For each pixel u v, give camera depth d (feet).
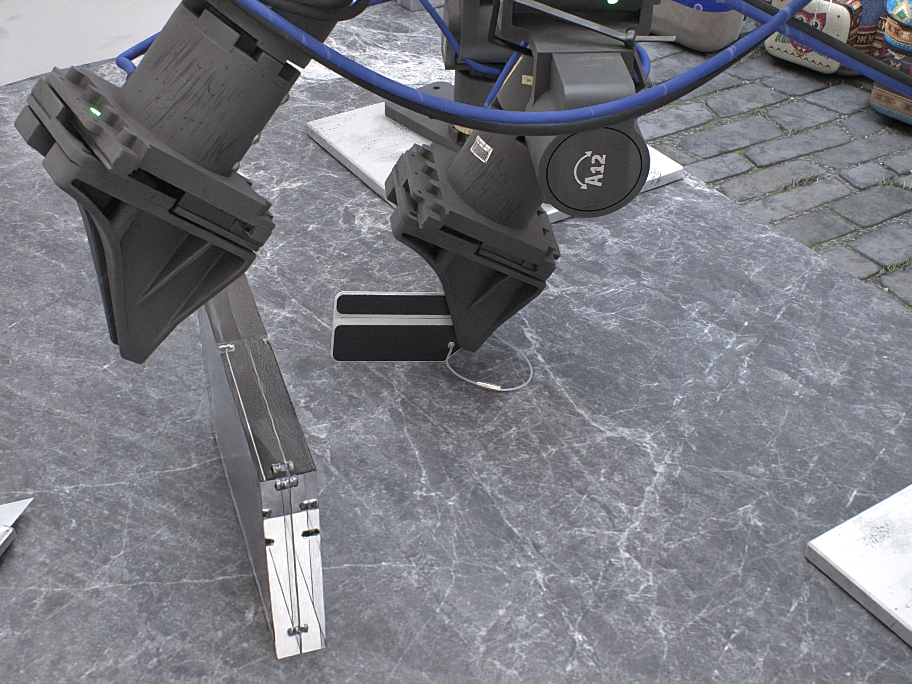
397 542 2.199
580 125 1.799
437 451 2.393
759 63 10.013
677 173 3.238
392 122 3.399
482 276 2.462
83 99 1.647
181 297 1.854
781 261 2.961
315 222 3.050
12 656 1.980
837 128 9.126
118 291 1.772
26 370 2.560
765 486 2.338
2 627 2.026
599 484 2.331
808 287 2.876
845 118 9.279
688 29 9.966
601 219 3.095
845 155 8.804
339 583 2.120
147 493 2.282
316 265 2.898
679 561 2.180
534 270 2.377
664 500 2.301
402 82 3.692
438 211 2.263
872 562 2.136
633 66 2.113
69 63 3.711
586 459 2.386
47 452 2.364
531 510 2.272
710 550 2.203
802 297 2.843
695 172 8.534
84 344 2.635
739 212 3.138
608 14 2.174
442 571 2.147
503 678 1.970
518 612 2.078
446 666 1.986
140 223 1.736
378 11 4.118
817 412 2.515
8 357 2.593
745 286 2.873
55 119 1.623
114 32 3.737
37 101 1.674
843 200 8.293
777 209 8.179
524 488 2.317
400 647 2.014
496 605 2.089
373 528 2.225
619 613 2.082
